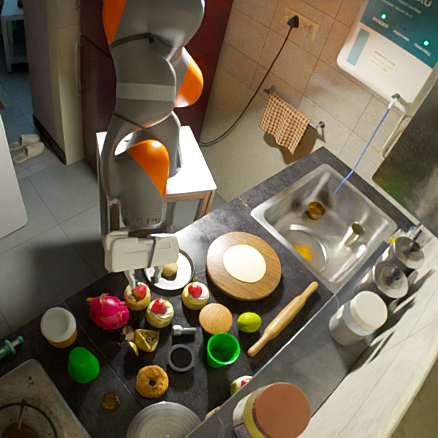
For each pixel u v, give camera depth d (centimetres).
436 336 39.0
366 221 156.3
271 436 43.4
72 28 170.8
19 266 189.6
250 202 137.7
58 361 88.8
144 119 76.4
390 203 155.7
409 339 48.0
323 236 160.4
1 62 305.6
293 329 108.8
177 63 94.7
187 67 101.6
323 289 120.1
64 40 172.8
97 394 86.0
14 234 200.8
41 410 71.6
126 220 83.9
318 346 65.2
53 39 172.1
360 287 71.4
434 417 30.4
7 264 188.5
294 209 164.4
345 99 150.7
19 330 91.1
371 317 59.6
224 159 231.5
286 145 179.3
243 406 49.7
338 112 156.5
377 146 149.6
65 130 219.0
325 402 58.5
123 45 71.3
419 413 30.5
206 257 114.7
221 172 239.9
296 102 171.1
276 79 173.2
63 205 220.9
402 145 76.0
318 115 165.3
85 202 225.9
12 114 262.9
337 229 164.5
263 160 206.4
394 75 109.8
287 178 150.5
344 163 165.9
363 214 156.0
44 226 208.8
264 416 45.0
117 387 88.3
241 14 168.4
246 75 186.0
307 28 143.2
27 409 71.8
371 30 107.8
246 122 202.4
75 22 169.3
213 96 212.0
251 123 199.9
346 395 51.7
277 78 172.4
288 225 156.6
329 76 151.1
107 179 79.5
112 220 135.3
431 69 99.1
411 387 33.4
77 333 94.7
